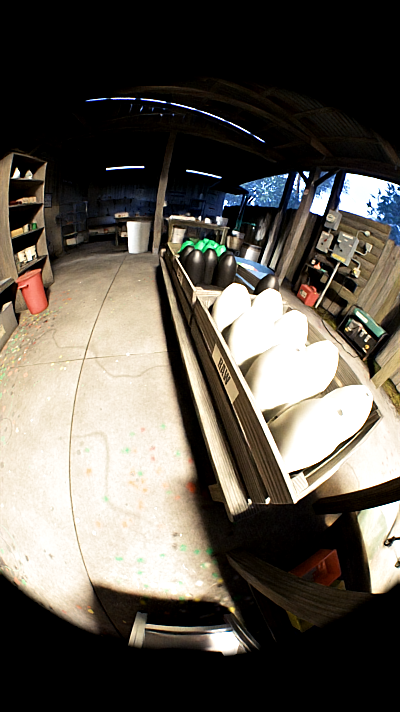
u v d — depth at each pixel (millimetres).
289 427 256
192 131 992
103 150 1355
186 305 734
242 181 3721
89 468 529
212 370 491
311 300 2320
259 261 4086
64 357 879
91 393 772
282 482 217
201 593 234
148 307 1422
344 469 678
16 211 509
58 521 313
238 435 363
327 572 171
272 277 705
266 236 3568
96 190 3217
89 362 901
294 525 476
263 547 407
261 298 525
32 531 207
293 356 286
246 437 328
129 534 388
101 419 696
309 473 301
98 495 464
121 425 703
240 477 365
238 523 490
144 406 797
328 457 346
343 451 297
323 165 914
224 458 407
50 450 511
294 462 245
